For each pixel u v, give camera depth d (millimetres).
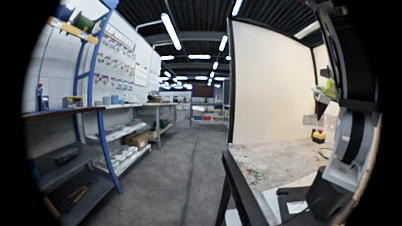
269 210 116
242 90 438
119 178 881
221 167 1426
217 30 5382
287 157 299
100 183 585
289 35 372
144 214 558
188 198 841
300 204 87
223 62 11483
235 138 463
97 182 577
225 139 2663
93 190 463
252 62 422
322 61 323
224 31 5561
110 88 1175
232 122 439
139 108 1901
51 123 302
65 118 490
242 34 404
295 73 420
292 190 129
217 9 3497
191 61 11614
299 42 387
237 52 417
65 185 279
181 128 3688
